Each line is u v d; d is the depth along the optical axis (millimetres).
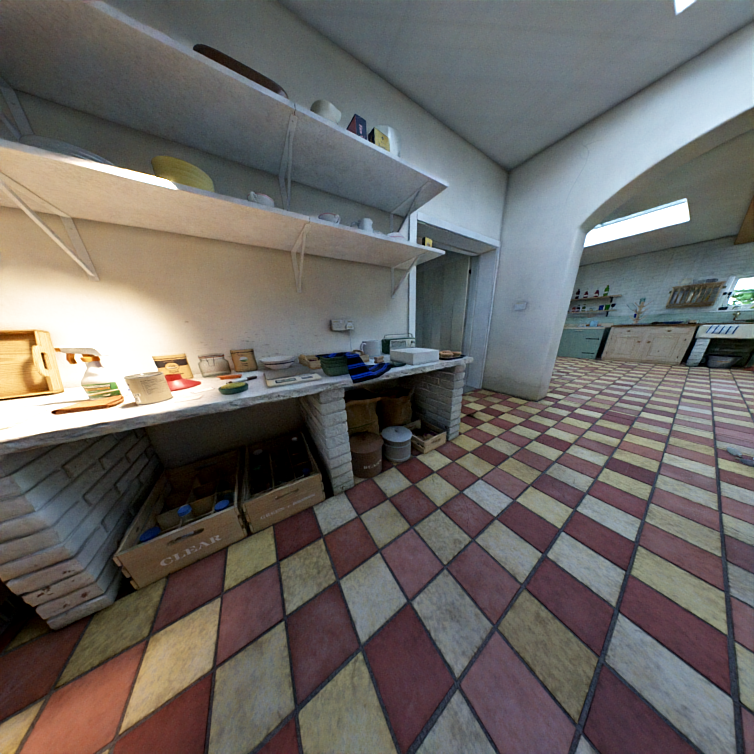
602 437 1306
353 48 935
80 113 635
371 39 908
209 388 685
